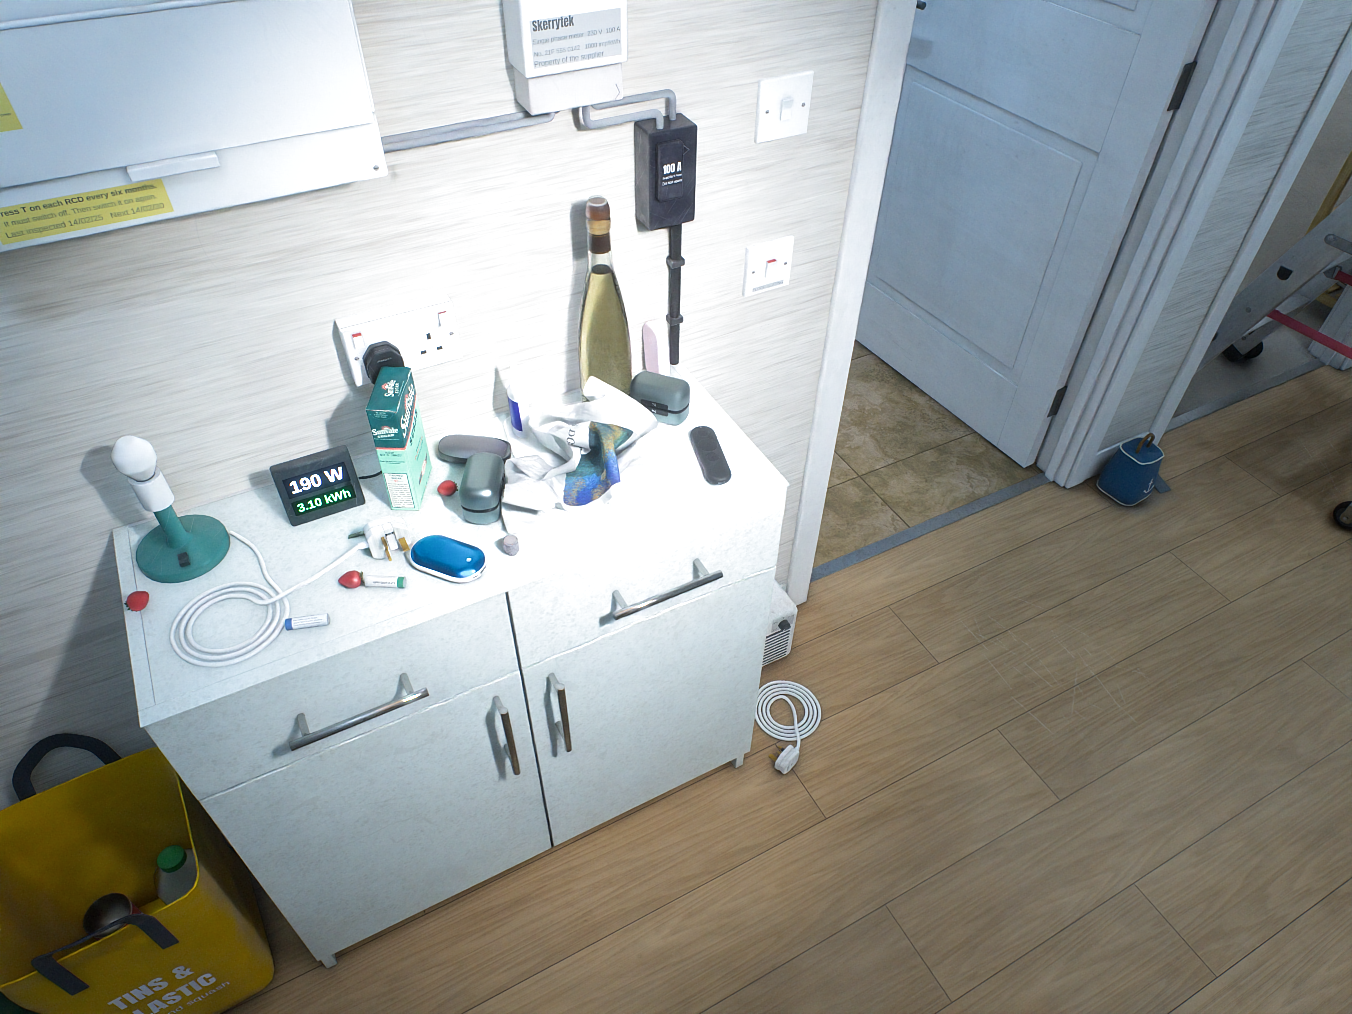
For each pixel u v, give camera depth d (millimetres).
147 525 1212
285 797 1203
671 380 1347
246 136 892
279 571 1160
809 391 1719
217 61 841
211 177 904
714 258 1403
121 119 834
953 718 1978
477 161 1125
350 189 1073
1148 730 1967
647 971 1602
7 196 833
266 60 859
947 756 1913
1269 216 2088
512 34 1024
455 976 1590
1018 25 2052
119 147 847
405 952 1617
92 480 1150
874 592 2225
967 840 1784
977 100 2227
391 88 1024
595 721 1458
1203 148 1846
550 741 1431
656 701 1511
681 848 1761
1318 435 2683
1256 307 2421
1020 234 2261
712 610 1414
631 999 1570
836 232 1491
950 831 1796
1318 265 2256
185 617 1098
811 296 1558
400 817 1365
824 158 1382
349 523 1222
